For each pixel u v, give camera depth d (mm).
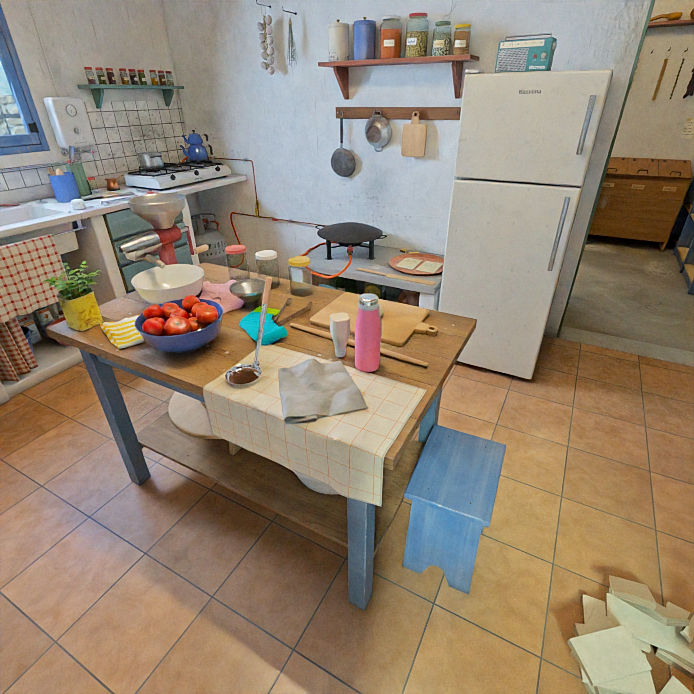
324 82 2836
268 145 3261
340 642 1283
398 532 1604
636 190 4257
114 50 2929
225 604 1383
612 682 1117
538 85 1754
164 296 1494
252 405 1069
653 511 1673
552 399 2293
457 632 1304
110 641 1292
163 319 1376
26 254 2156
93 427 2135
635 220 4375
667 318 3100
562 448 1975
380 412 1041
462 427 2107
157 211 1554
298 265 1583
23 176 2627
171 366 1231
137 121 3184
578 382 2425
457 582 1396
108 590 1426
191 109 3451
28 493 1781
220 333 1400
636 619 1284
